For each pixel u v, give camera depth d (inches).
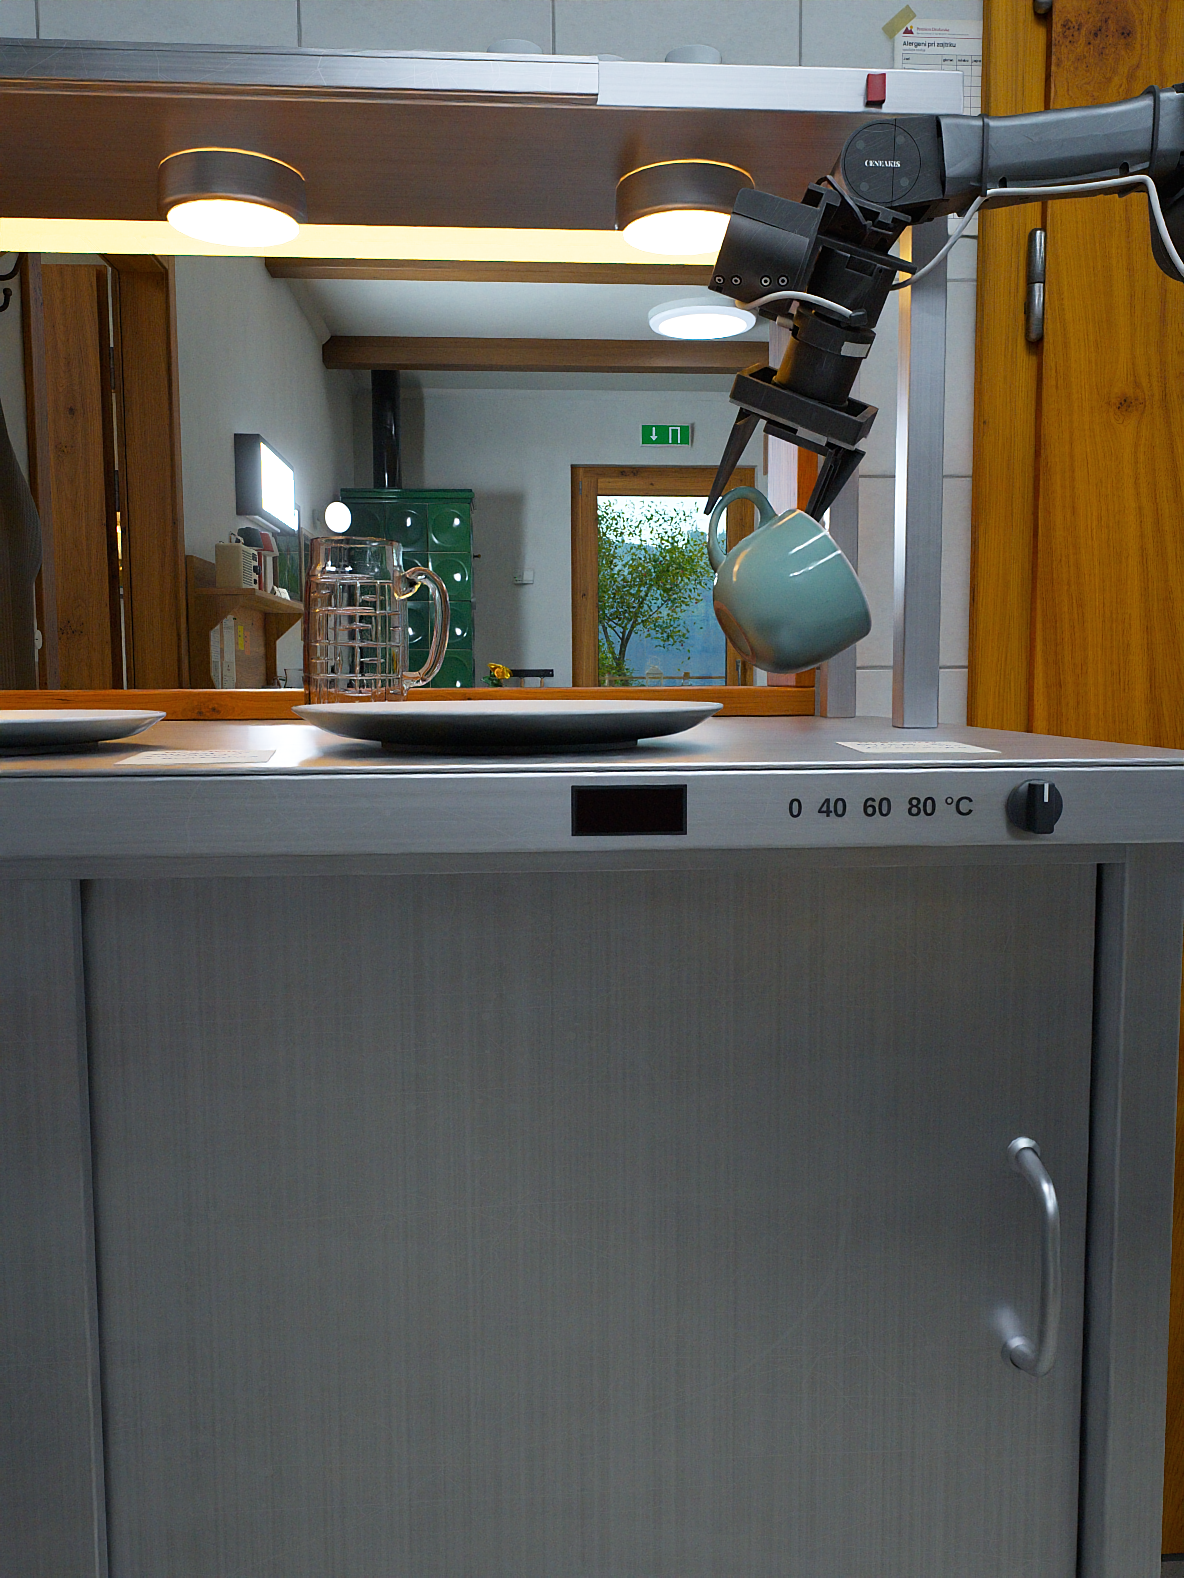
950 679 51.93
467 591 252.57
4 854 23.90
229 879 26.50
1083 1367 29.04
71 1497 26.56
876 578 51.34
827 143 38.81
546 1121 27.45
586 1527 28.35
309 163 40.14
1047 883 27.78
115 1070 26.69
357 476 283.66
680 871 27.17
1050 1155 28.35
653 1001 27.38
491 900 26.94
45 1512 26.55
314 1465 27.77
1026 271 50.08
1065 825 25.32
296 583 203.52
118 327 128.12
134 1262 27.09
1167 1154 27.45
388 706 34.22
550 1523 28.28
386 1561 28.09
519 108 36.31
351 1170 27.24
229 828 24.15
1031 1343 28.61
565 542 288.27
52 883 25.40
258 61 34.88
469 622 253.14
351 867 25.56
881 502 51.08
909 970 27.73
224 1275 27.25
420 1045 27.11
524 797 24.50
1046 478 50.24
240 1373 27.47
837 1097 27.87
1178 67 49.17
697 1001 27.45
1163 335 50.06
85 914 26.36
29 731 26.95
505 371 265.95
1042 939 27.88
